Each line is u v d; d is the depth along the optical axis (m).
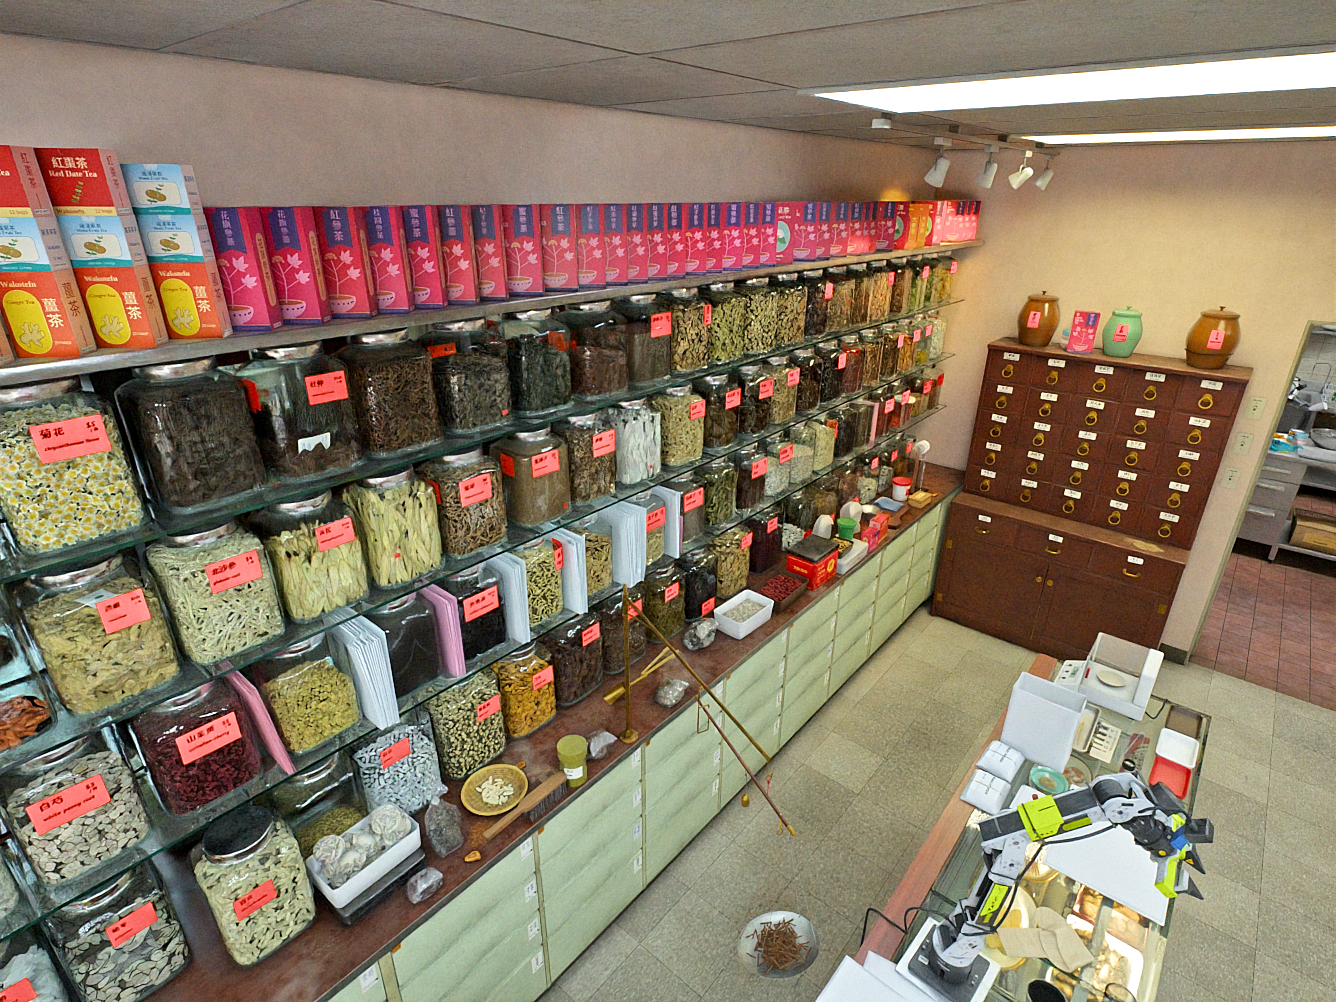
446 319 1.651
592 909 2.529
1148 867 1.932
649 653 2.902
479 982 2.140
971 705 3.971
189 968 1.727
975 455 4.466
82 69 1.334
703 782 2.935
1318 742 3.722
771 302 2.856
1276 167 3.389
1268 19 1.059
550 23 1.142
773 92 1.885
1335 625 4.739
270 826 1.713
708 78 1.683
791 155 3.143
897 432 4.541
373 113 1.749
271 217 1.373
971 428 4.731
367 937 1.799
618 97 2.046
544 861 2.228
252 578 1.554
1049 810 1.453
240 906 1.647
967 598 4.604
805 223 2.829
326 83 1.652
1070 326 4.166
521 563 2.141
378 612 1.894
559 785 2.190
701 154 2.693
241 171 1.570
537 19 1.116
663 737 2.587
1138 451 3.872
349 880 1.808
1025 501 4.315
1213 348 3.551
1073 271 4.071
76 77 1.331
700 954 2.671
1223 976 2.604
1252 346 3.652
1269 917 2.818
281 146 1.617
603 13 1.074
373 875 1.870
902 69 1.530
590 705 2.608
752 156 2.933
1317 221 3.354
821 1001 1.614
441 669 2.058
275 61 1.515
